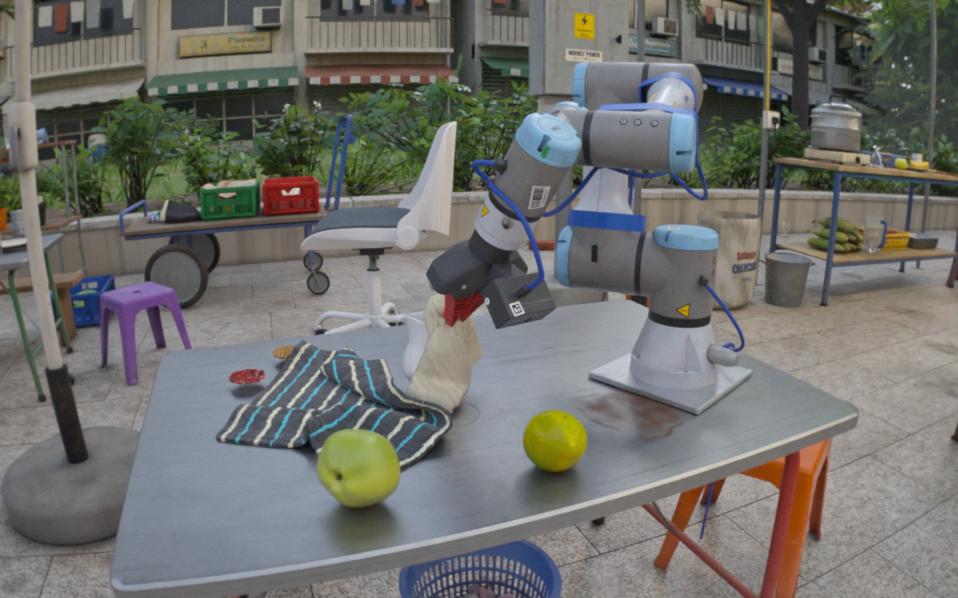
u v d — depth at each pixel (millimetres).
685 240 772
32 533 1137
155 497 557
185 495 566
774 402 777
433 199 2051
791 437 683
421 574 922
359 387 793
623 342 1014
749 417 738
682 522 1159
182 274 2923
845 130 2925
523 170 593
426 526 541
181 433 690
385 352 970
